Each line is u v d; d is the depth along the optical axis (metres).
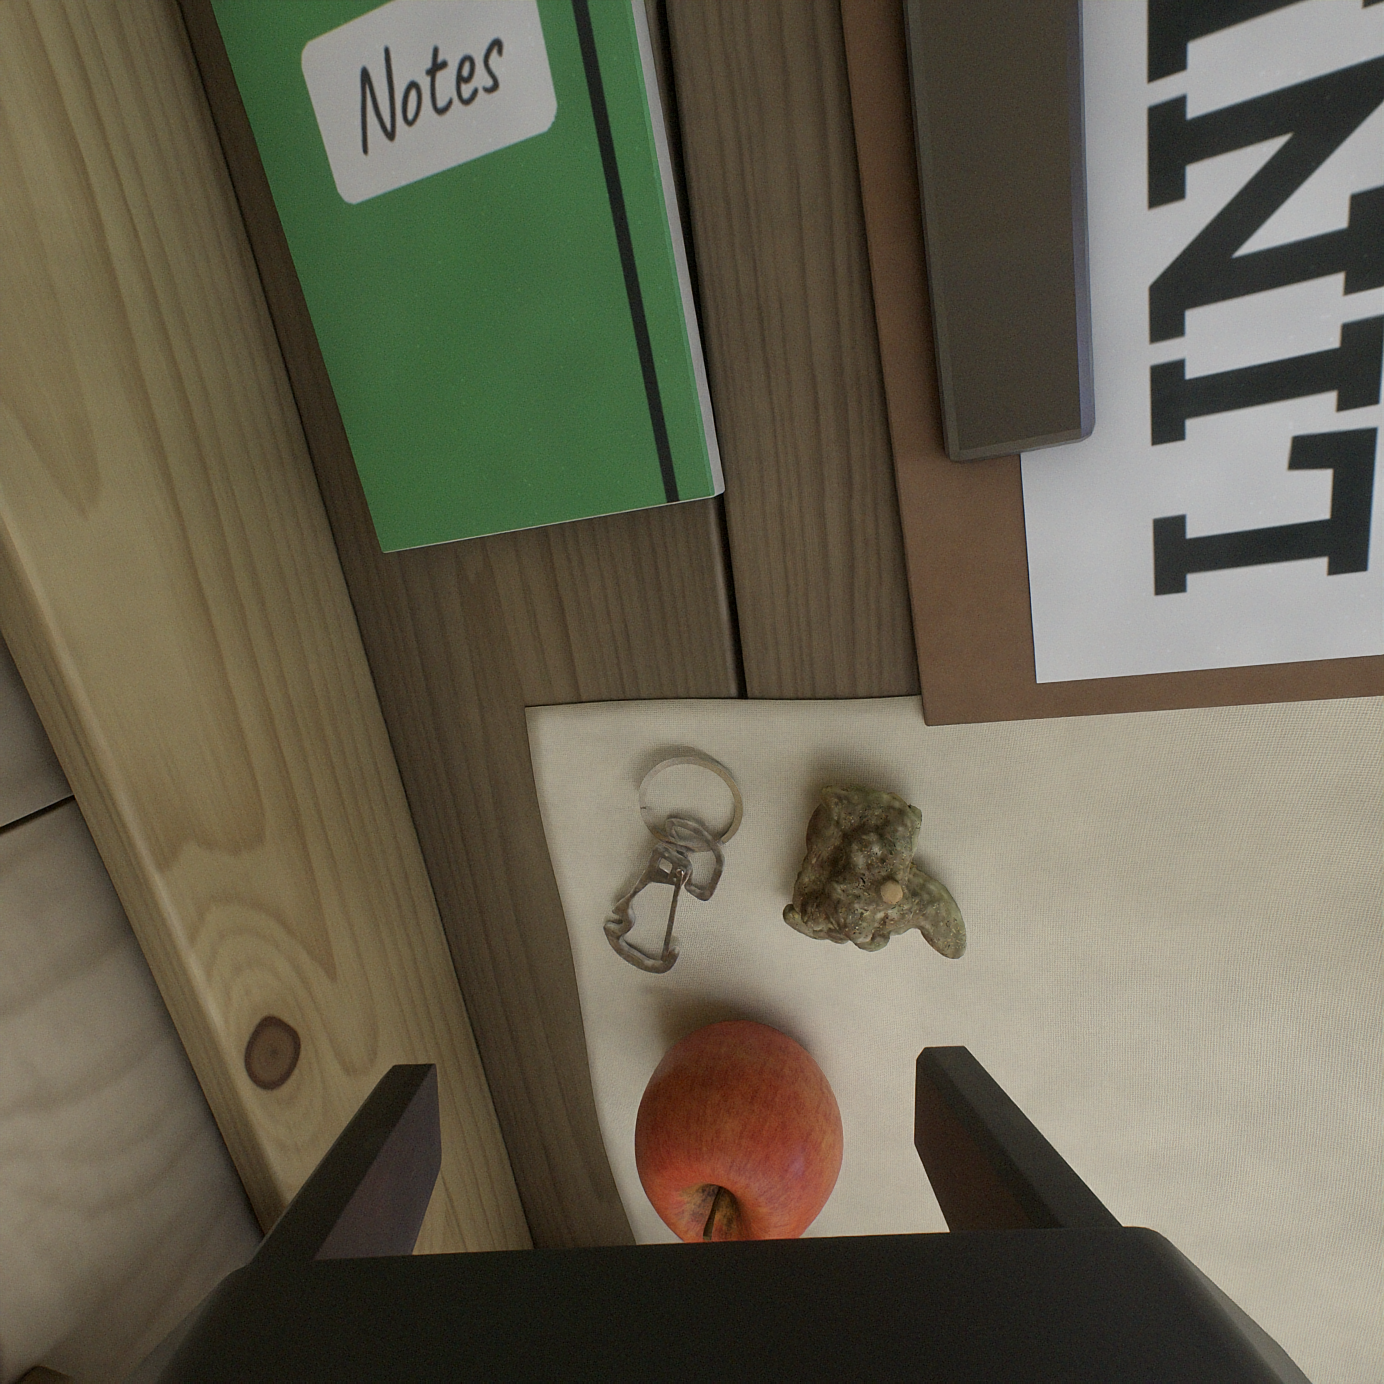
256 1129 0.218
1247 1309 0.240
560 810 0.257
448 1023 0.296
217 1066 0.212
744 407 0.194
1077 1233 0.078
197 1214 0.224
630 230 0.178
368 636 0.258
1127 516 0.172
